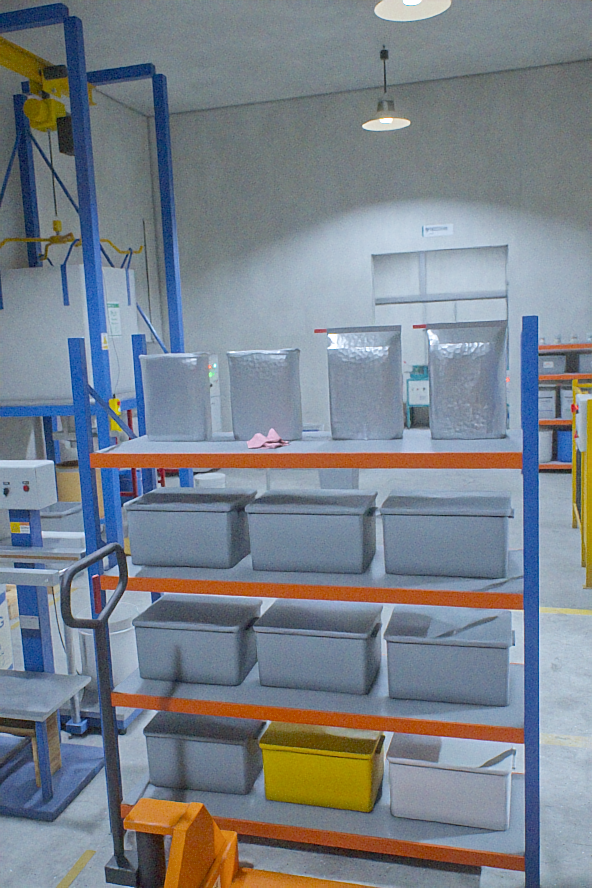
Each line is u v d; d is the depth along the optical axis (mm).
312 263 10000
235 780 2953
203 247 10352
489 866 2584
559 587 5385
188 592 2728
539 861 2534
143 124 10187
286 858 2784
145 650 2950
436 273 13490
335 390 2763
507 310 13245
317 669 2792
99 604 2301
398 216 9632
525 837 2534
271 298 10211
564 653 4342
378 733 2912
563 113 8976
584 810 2971
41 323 6477
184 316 10567
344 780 2820
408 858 2753
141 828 2309
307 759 2846
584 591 5285
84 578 6092
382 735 2974
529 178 9174
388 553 2660
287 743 2872
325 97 9651
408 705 2674
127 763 3447
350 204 9764
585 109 8911
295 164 9870
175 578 2744
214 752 2955
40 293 6438
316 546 2708
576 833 2842
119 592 2408
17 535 3377
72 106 5792
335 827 2746
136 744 3602
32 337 6519
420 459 2443
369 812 2821
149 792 3009
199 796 2967
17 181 7636
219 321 10446
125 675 3899
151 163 10369
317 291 10037
